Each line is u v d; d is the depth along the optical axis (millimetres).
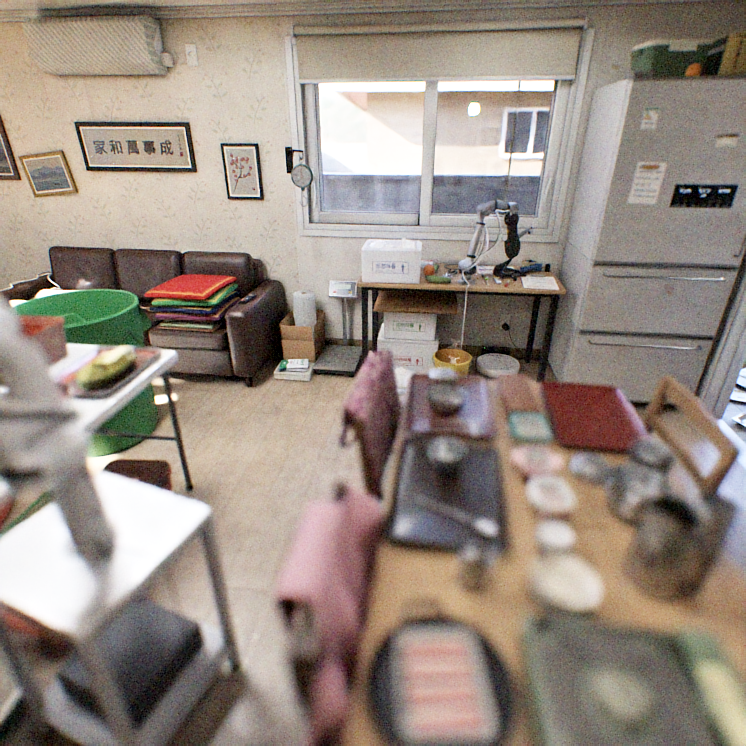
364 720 783
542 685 765
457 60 2923
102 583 1079
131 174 3537
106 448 2600
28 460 988
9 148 3554
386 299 3434
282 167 3369
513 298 3562
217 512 2231
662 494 994
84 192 3647
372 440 1375
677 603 978
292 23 2980
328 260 3625
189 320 3117
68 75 3293
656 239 2598
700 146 2381
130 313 2490
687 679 772
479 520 1164
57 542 1187
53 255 3633
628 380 2981
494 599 985
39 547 1173
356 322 3822
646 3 2710
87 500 1113
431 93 3060
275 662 1600
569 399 1711
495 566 1060
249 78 3148
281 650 1637
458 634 890
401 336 3408
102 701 1077
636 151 2427
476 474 1334
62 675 1319
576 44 2810
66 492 1079
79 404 1672
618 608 967
